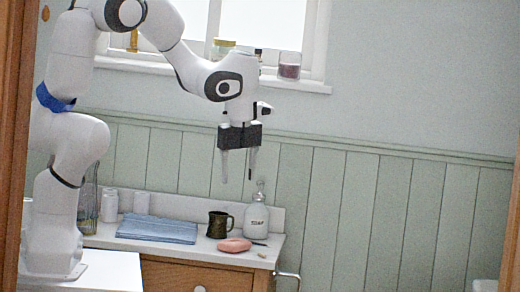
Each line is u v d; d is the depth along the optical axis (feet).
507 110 14.204
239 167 14.497
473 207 14.334
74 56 11.882
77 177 12.039
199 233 14.120
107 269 12.326
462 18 14.111
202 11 14.755
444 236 14.406
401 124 14.324
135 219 14.151
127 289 11.792
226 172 13.324
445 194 14.341
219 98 12.888
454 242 14.405
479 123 14.249
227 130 13.172
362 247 14.503
